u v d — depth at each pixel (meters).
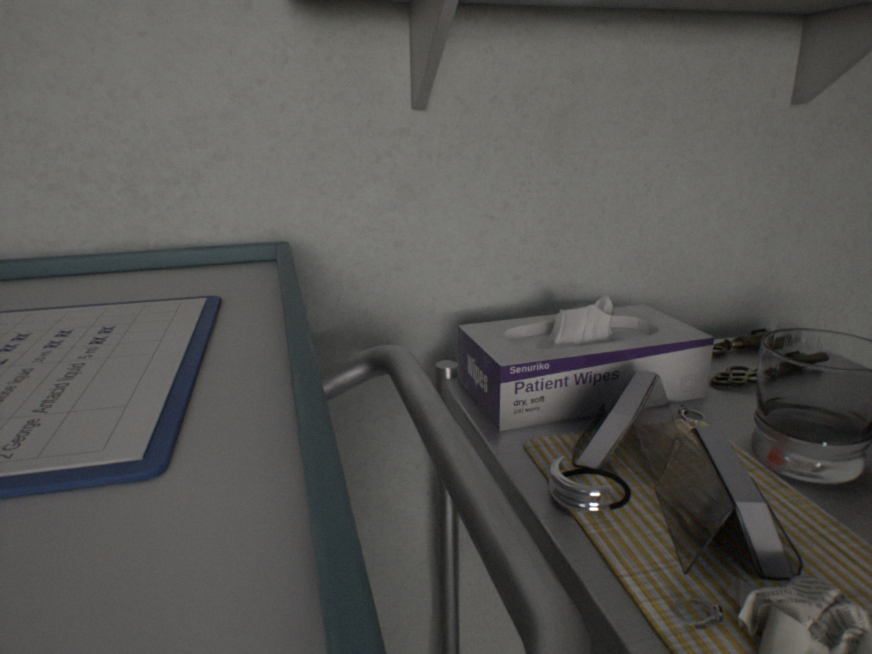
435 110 0.641
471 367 0.592
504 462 0.491
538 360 0.529
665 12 0.669
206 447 0.240
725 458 0.391
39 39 0.536
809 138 0.766
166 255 0.510
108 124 0.570
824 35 0.689
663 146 0.719
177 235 0.616
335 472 0.194
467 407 0.583
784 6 0.653
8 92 0.542
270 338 0.354
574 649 0.224
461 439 0.362
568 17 0.645
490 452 0.511
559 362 0.535
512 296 0.732
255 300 0.425
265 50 0.583
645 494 0.445
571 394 0.549
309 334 0.317
